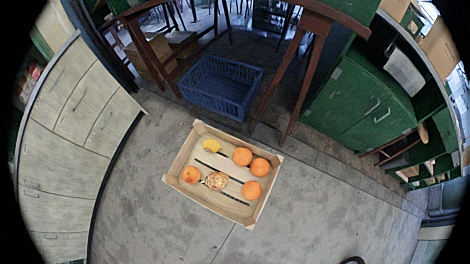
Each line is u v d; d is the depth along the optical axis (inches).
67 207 10.20
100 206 24.73
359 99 17.61
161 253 21.95
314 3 5.55
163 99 40.46
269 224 26.37
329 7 5.18
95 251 15.50
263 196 19.53
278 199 28.72
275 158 19.97
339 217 25.41
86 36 13.08
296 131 35.57
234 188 21.38
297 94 40.79
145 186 29.35
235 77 40.78
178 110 38.49
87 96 15.38
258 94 40.49
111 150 27.04
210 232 25.60
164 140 34.67
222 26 62.19
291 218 26.68
